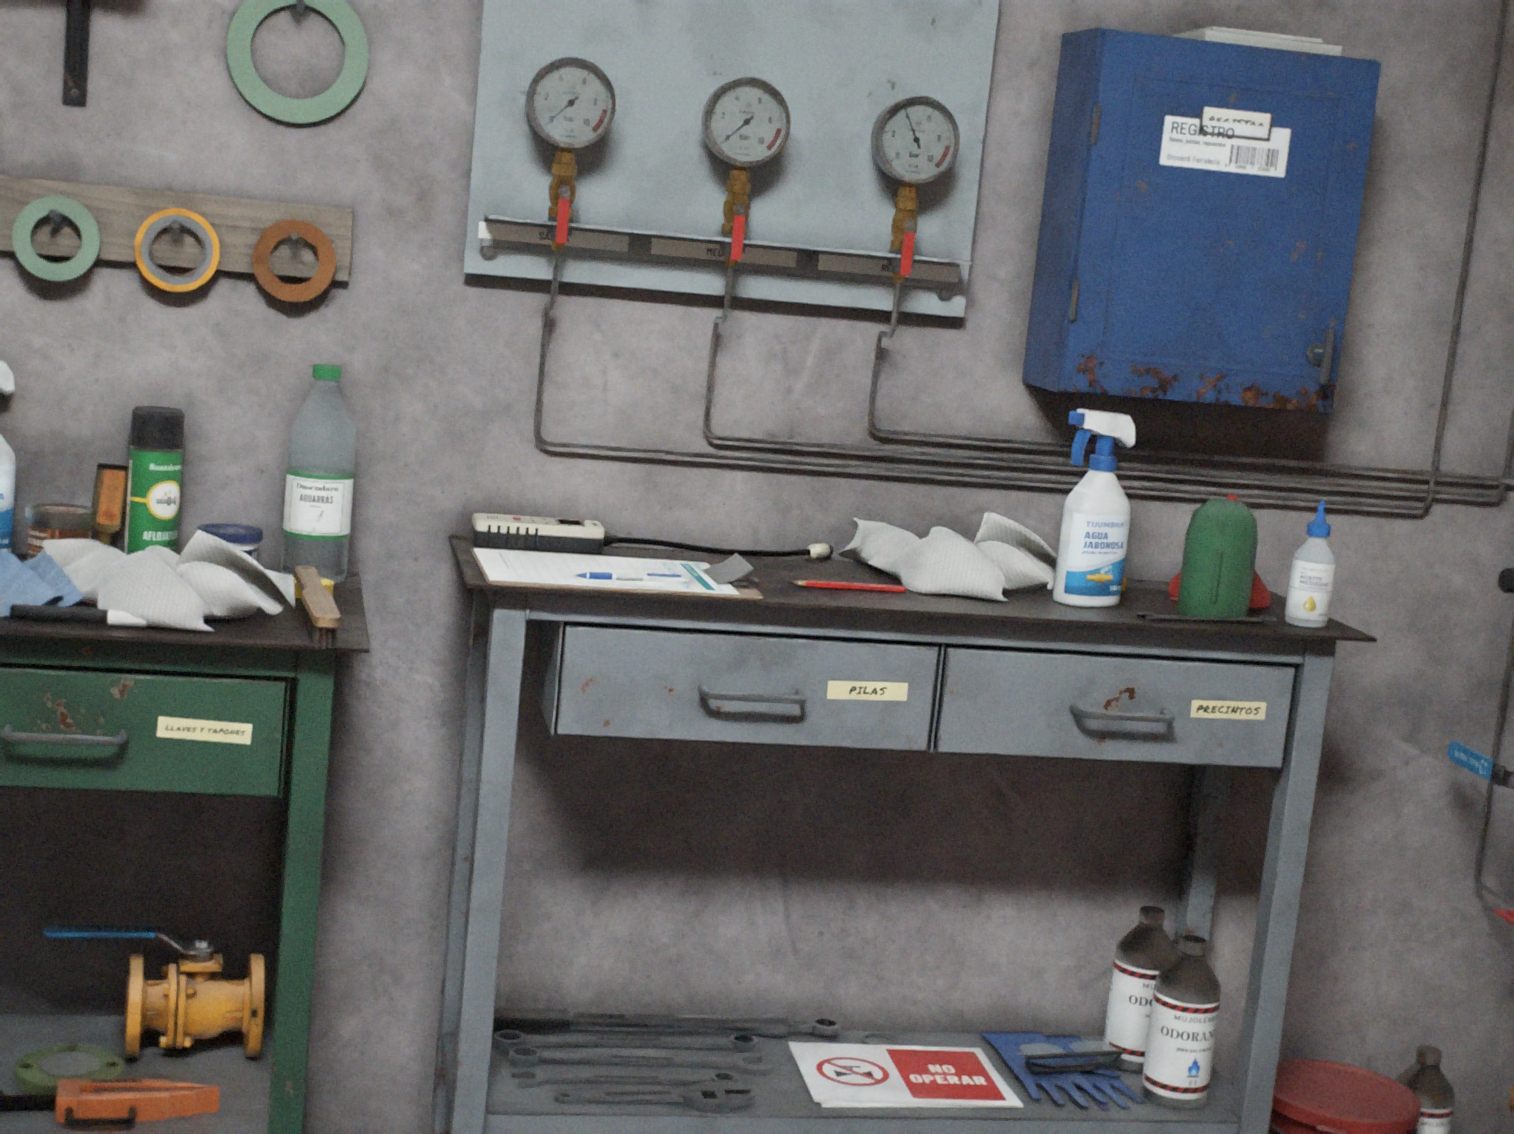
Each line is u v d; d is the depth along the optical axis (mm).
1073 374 2853
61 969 2893
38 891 2870
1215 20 2974
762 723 2695
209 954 2787
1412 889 3262
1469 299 3116
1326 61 2846
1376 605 3171
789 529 2982
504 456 2889
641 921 3037
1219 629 2756
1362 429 3119
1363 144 2875
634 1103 2786
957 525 3027
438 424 2865
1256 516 3111
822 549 2947
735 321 2918
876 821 3079
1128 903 3176
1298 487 3115
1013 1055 3048
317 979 2963
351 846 2940
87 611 2419
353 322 2822
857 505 2994
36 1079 2648
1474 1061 3333
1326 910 3240
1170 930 3197
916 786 3082
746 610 2670
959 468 3013
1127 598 2917
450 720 2936
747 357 2929
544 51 2777
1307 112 2853
